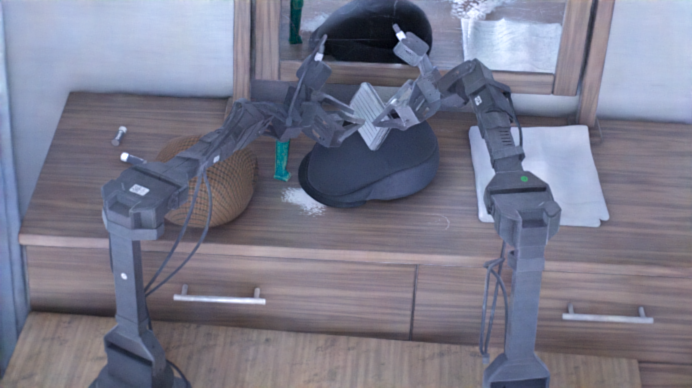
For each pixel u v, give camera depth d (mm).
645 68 2838
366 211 2552
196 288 2508
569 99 2878
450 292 2510
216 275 2493
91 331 2469
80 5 2770
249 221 2506
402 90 2465
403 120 2400
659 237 2536
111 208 2068
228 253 2454
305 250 2450
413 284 2502
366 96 2491
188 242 2445
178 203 2099
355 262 2476
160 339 2462
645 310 2529
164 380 2258
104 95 2841
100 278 2498
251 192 2513
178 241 2230
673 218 2590
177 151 2476
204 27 2795
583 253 2482
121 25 2793
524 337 2172
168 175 2125
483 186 2610
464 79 2344
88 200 2531
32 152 2953
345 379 2402
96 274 2493
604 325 2548
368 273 2488
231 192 2452
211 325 2501
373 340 2492
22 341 2436
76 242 2444
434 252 2460
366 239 2480
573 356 2487
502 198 2137
